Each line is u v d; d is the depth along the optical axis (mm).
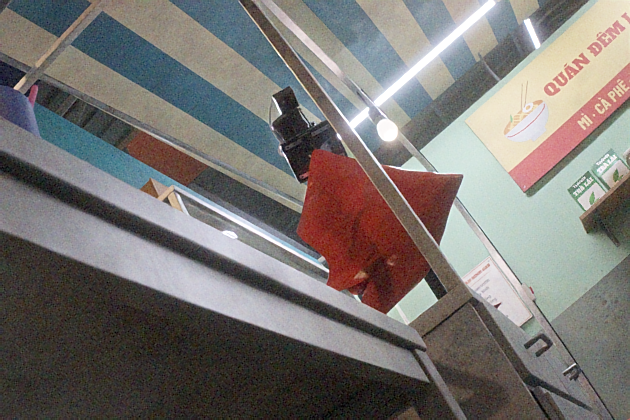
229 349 620
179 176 4102
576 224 2891
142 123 2519
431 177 1192
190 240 486
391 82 3176
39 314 472
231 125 2850
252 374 679
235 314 486
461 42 3198
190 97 2602
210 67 2529
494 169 3210
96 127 5640
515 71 3304
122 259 410
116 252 410
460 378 936
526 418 861
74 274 375
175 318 449
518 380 887
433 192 1177
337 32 2697
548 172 3046
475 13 3065
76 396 574
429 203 1172
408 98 3358
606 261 2756
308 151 1394
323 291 655
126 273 402
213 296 477
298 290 600
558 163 3030
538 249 2960
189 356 600
